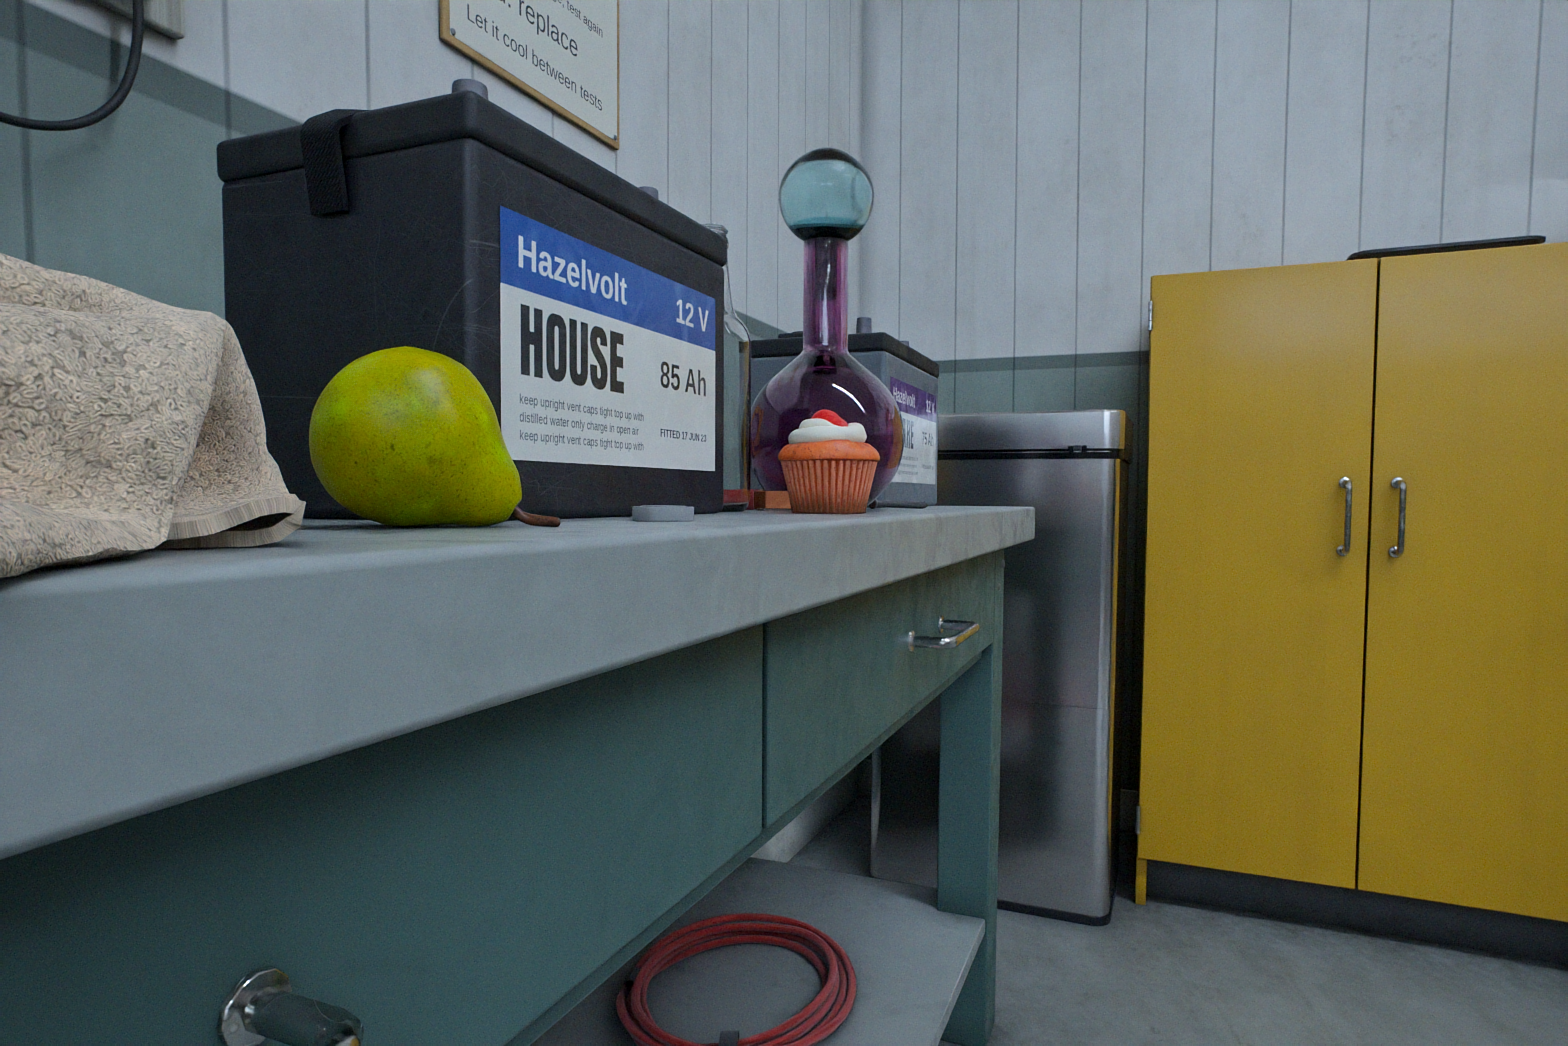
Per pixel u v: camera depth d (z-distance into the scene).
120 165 0.632
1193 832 1.550
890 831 1.668
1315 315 1.449
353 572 0.197
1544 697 1.356
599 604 0.284
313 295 0.445
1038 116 1.985
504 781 0.296
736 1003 0.973
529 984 0.310
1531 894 1.373
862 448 0.648
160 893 0.194
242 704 0.174
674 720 0.400
